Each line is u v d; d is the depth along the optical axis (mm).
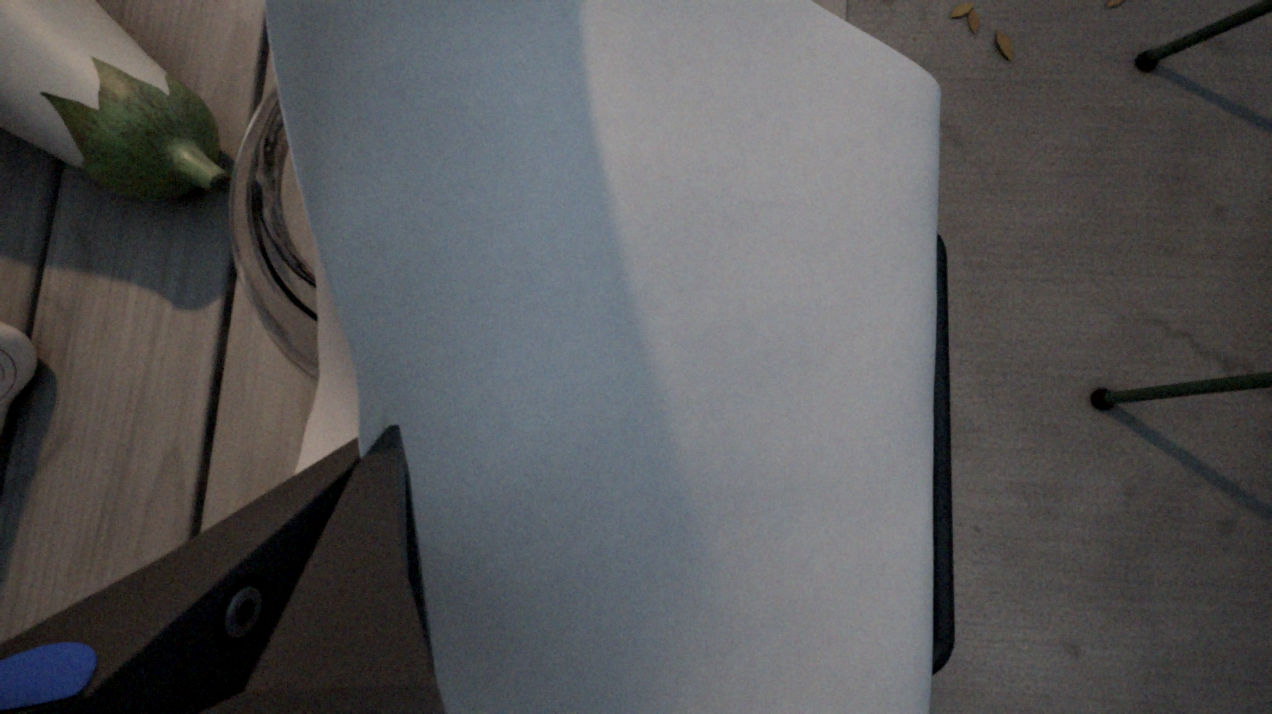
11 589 254
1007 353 798
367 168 121
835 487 176
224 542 75
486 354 127
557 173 130
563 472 134
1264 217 807
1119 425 779
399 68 120
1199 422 775
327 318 112
